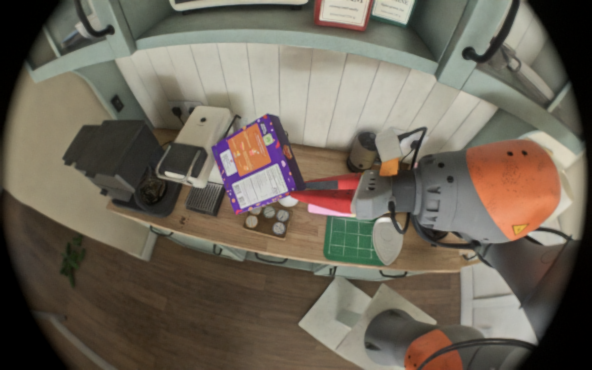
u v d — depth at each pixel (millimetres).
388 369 574
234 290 1370
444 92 527
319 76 590
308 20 263
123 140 457
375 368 581
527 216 141
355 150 746
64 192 672
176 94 721
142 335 1113
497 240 181
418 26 274
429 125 657
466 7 147
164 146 871
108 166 415
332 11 228
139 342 1078
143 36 255
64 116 610
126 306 1205
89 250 1381
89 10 357
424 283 1404
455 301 1306
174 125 895
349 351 622
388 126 710
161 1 267
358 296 1361
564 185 529
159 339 1122
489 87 207
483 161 177
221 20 264
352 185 306
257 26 245
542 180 128
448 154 212
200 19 273
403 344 473
